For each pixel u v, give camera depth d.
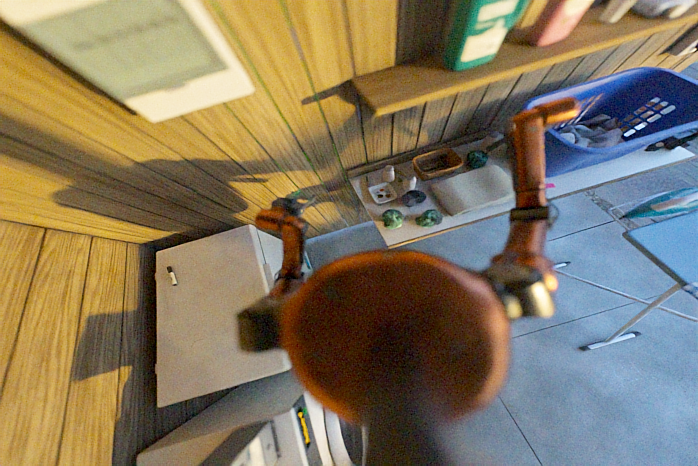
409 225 0.936
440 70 0.570
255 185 0.952
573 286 1.509
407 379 0.122
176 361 0.862
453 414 0.271
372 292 0.347
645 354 1.305
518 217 0.615
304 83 0.587
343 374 0.302
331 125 0.751
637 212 0.825
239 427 0.731
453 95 0.776
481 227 1.779
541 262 0.404
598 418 1.214
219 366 0.834
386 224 0.920
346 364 0.307
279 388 0.998
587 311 1.436
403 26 0.522
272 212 0.588
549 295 0.357
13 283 0.698
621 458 1.139
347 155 0.933
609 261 1.547
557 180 0.936
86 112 0.509
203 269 1.025
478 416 1.283
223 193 0.943
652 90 0.830
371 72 0.610
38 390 0.645
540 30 0.530
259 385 1.144
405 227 0.935
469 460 0.064
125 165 0.673
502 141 0.703
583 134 0.964
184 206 0.954
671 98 0.798
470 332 0.304
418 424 0.081
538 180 0.582
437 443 0.074
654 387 1.238
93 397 0.739
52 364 0.692
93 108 0.505
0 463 0.542
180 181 0.804
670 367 1.265
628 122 0.920
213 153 0.724
